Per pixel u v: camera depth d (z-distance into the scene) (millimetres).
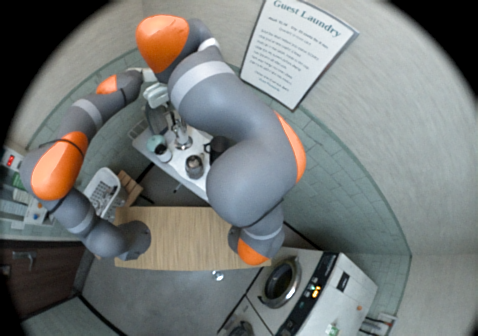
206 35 142
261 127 212
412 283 572
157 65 166
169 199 1516
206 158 811
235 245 854
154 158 720
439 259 429
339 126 468
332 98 381
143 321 1168
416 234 547
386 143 374
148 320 1193
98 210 808
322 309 648
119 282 1174
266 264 994
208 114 189
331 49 211
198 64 137
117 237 446
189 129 805
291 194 1168
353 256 1332
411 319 413
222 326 1395
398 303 588
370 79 228
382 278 861
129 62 366
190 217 901
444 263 373
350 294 723
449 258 344
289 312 780
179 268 830
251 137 224
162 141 672
